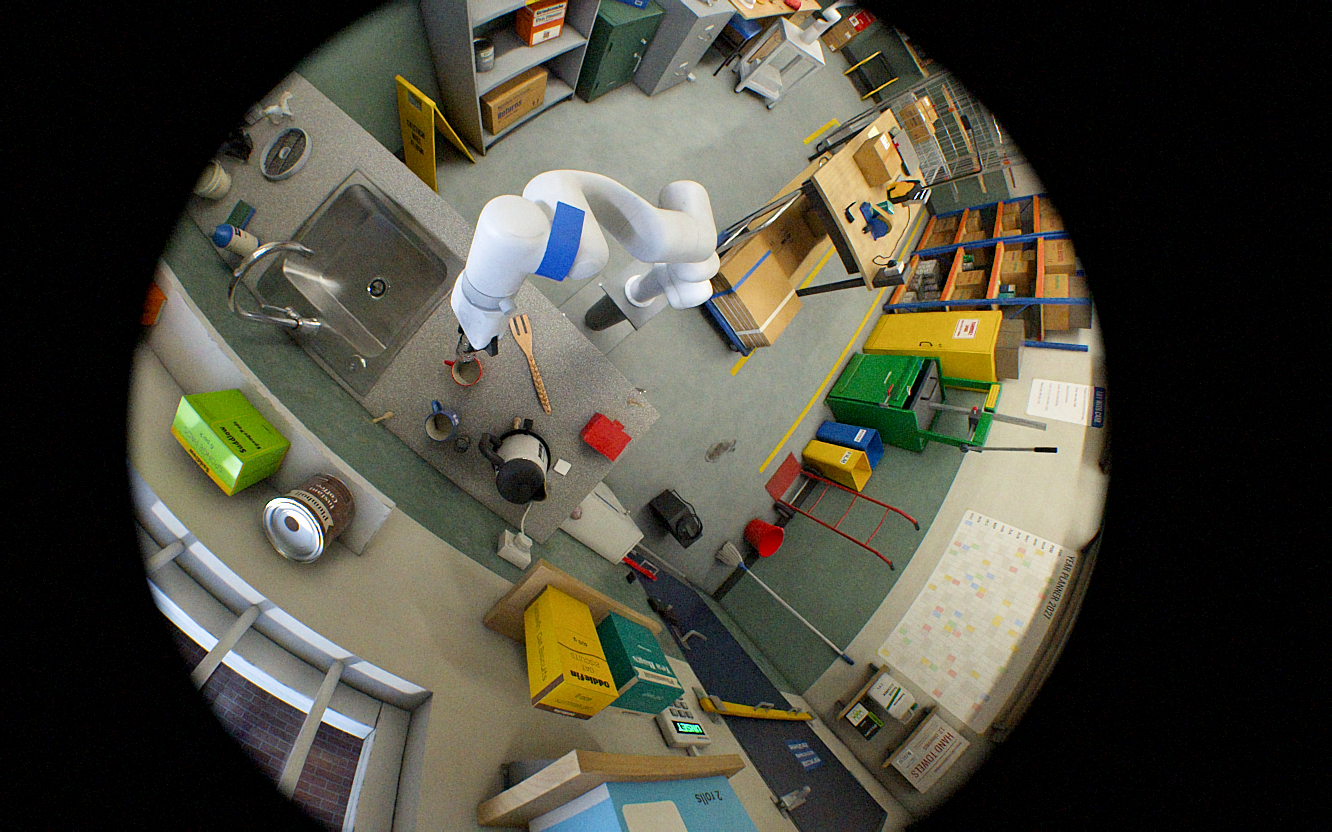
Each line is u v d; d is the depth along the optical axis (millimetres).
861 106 1992
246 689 999
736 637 1800
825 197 1104
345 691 242
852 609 1638
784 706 1128
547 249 278
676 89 1500
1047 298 1046
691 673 887
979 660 843
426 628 376
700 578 2485
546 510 962
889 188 1210
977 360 1542
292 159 453
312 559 272
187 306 203
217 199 380
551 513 969
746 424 2262
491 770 244
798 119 1820
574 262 307
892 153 1011
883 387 2031
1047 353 1222
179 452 187
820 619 1760
